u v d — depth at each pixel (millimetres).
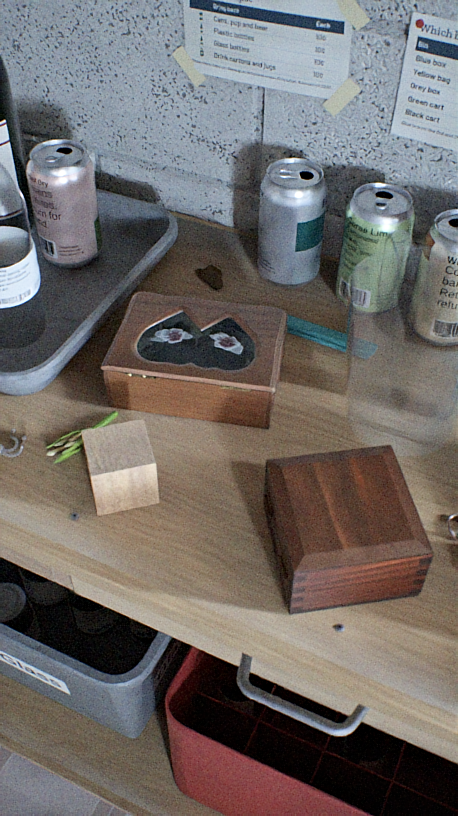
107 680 1033
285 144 836
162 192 951
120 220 918
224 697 1189
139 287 859
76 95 910
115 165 955
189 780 1131
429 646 582
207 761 1045
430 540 645
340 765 1122
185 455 702
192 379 694
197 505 666
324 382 765
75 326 811
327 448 709
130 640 1362
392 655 577
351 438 717
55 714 1276
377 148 794
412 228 762
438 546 641
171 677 1302
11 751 1244
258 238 838
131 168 947
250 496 673
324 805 970
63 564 631
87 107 914
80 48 866
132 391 718
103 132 928
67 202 807
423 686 562
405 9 696
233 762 1006
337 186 842
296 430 723
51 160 791
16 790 1329
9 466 692
